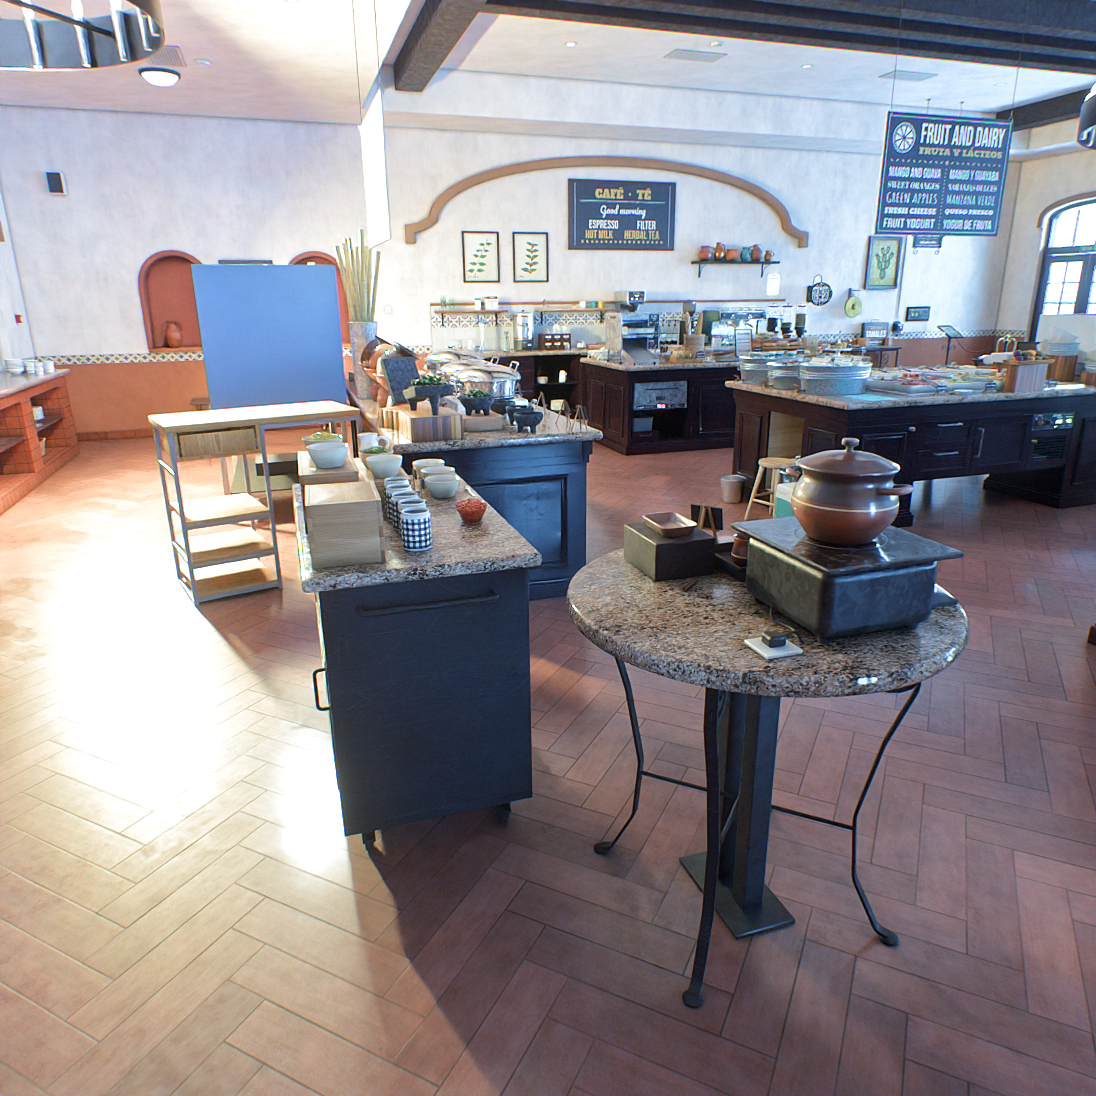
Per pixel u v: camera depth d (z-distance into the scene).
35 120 8.400
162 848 2.391
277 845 2.399
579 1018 1.814
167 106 8.409
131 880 2.260
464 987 1.898
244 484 6.071
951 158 5.495
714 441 8.509
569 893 2.194
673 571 1.996
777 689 1.496
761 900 2.112
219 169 9.062
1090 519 5.754
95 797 2.640
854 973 1.927
